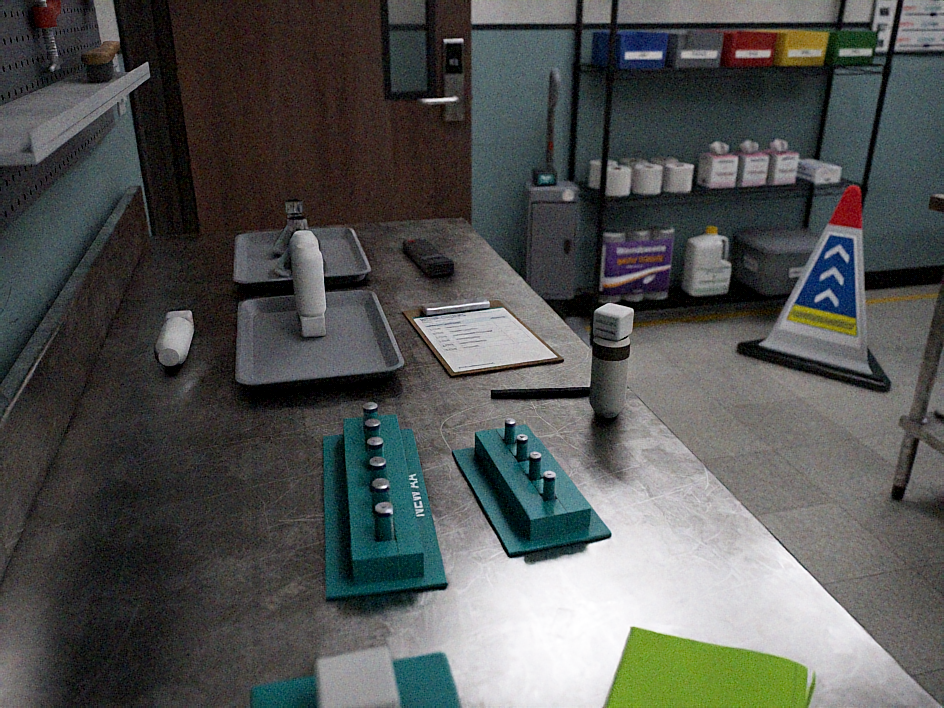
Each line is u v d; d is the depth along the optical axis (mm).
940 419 2251
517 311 1208
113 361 1038
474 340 1094
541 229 3196
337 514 723
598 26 3210
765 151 3394
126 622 603
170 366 1010
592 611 615
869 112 3662
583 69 3262
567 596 630
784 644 584
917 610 1922
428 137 2969
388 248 1514
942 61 3653
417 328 1136
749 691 488
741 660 511
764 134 3575
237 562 668
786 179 3381
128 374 1002
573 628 598
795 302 3192
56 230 1063
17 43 889
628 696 488
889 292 4023
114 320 1171
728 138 3539
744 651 517
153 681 551
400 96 2885
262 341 1091
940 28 3570
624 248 3344
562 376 999
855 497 2360
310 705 468
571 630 596
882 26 3497
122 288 1259
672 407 2880
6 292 844
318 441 851
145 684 548
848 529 2216
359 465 754
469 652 576
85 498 753
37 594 631
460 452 823
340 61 2793
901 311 3776
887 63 3178
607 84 2933
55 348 859
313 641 585
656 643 528
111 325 1153
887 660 570
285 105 2805
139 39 2661
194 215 2921
